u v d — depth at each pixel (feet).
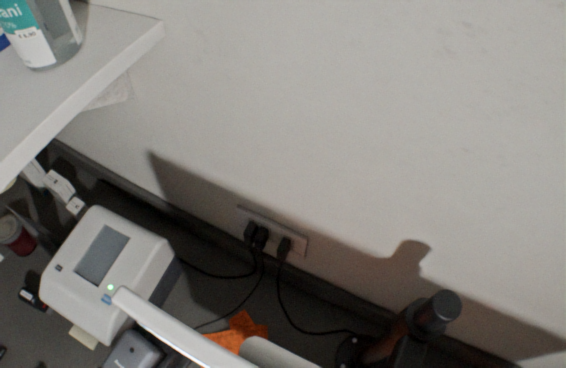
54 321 2.305
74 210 2.527
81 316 1.868
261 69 1.204
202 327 2.356
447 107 0.958
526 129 0.868
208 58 1.284
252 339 0.997
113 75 1.122
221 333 2.309
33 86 1.024
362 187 1.424
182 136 1.816
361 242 1.750
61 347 2.202
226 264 2.630
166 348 2.052
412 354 1.223
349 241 1.799
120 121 2.051
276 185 1.731
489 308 1.637
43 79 1.043
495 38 0.743
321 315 2.423
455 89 0.903
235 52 1.199
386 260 1.766
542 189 0.976
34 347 2.183
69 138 2.817
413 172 1.220
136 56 1.185
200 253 2.675
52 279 1.929
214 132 1.643
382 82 1.010
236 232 2.453
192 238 2.744
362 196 1.468
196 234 2.739
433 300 1.119
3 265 2.527
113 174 2.796
